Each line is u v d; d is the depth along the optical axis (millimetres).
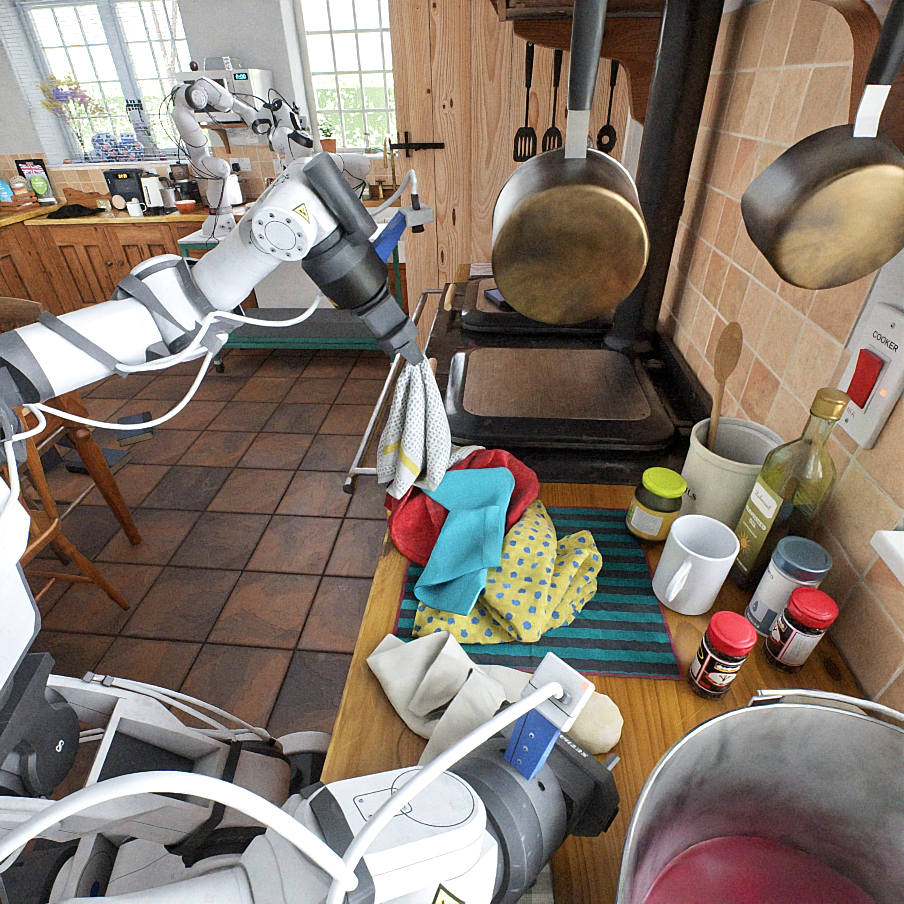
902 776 368
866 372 564
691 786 395
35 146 3544
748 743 393
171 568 1928
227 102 2631
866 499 586
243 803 199
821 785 402
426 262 2102
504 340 1389
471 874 271
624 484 886
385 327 669
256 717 1460
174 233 3257
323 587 1844
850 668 602
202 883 235
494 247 511
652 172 1049
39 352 600
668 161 1026
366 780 292
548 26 1399
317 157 548
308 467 2433
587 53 439
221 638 1676
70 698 688
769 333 813
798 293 735
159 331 701
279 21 3036
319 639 1668
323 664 1594
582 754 429
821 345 679
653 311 1213
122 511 1932
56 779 623
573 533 786
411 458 795
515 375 1105
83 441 1739
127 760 693
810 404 699
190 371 3301
